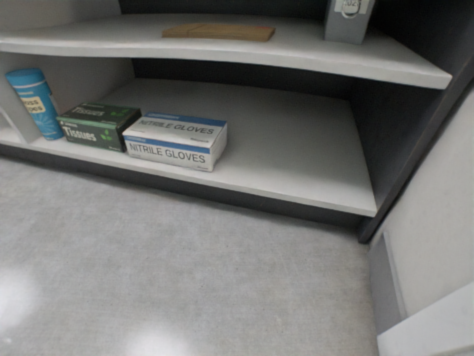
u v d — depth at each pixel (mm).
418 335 301
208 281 489
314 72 890
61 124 630
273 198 594
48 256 516
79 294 454
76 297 449
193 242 562
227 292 472
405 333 327
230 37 430
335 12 420
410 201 407
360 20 416
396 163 430
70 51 432
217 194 638
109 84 950
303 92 955
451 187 308
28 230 569
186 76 1041
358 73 334
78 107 665
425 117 351
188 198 670
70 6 708
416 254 358
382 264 449
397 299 370
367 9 402
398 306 361
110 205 643
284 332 413
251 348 393
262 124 750
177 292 469
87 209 630
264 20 688
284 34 494
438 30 353
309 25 636
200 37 443
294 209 600
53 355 376
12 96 604
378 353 384
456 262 276
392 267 414
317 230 590
